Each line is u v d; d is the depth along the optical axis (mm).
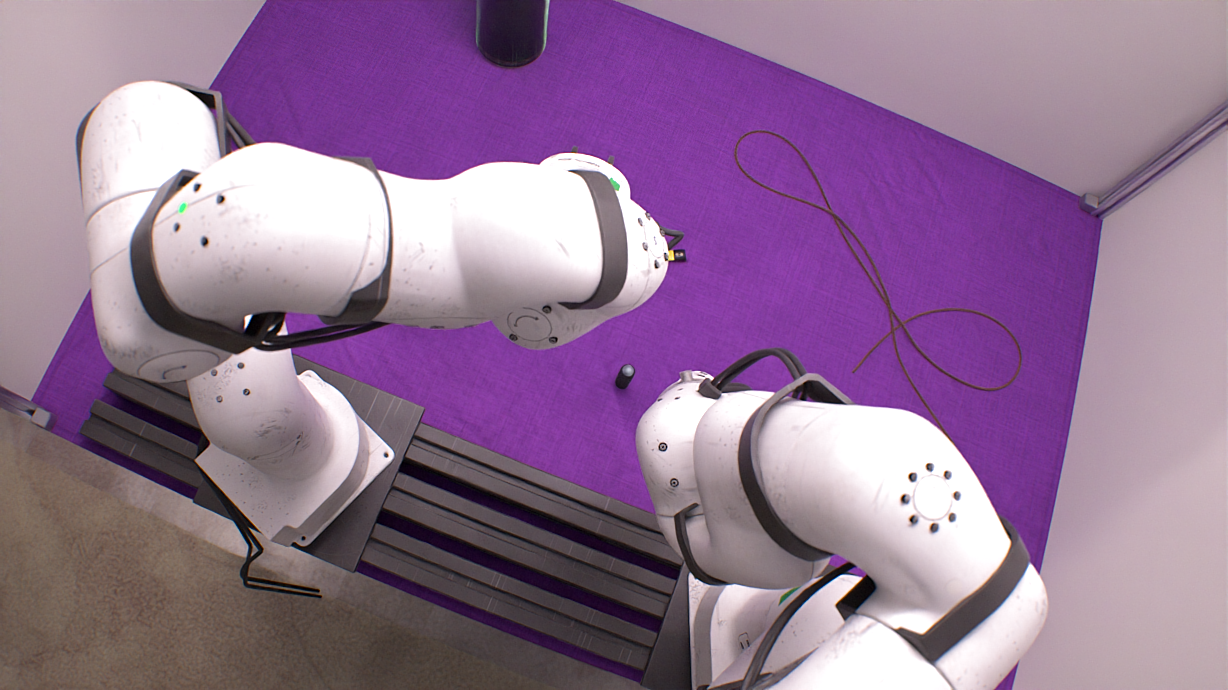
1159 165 989
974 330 1054
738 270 1039
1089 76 939
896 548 409
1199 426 784
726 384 624
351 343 958
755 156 1087
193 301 394
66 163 811
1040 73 967
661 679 849
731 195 1067
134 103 445
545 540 882
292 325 956
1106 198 1104
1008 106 1039
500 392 962
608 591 874
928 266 1072
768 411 512
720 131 1092
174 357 428
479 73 1077
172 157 442
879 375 1021
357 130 1035
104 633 1535
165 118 448
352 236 411
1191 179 938
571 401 969
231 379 604
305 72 1050
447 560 865
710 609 813
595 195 506
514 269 465
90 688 1501
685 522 611
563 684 1616
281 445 653
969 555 409
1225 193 861
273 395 618
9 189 738
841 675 414
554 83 1085
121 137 436
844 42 1051
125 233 420
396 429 891
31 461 1608
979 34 953
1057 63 942
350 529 856
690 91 1104
